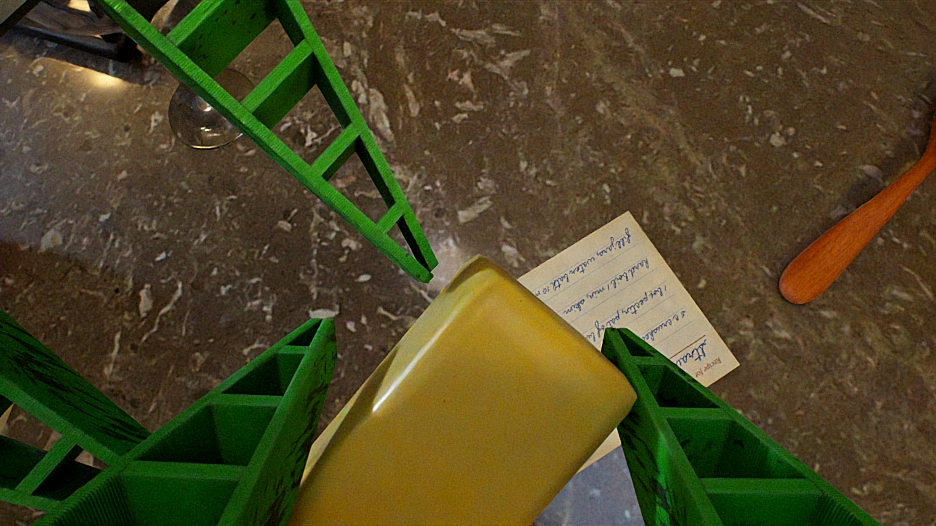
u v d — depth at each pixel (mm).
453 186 318
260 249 313
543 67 335
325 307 303
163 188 327
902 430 271
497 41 341
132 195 326
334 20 351
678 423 78
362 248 311
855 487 266
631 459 85
